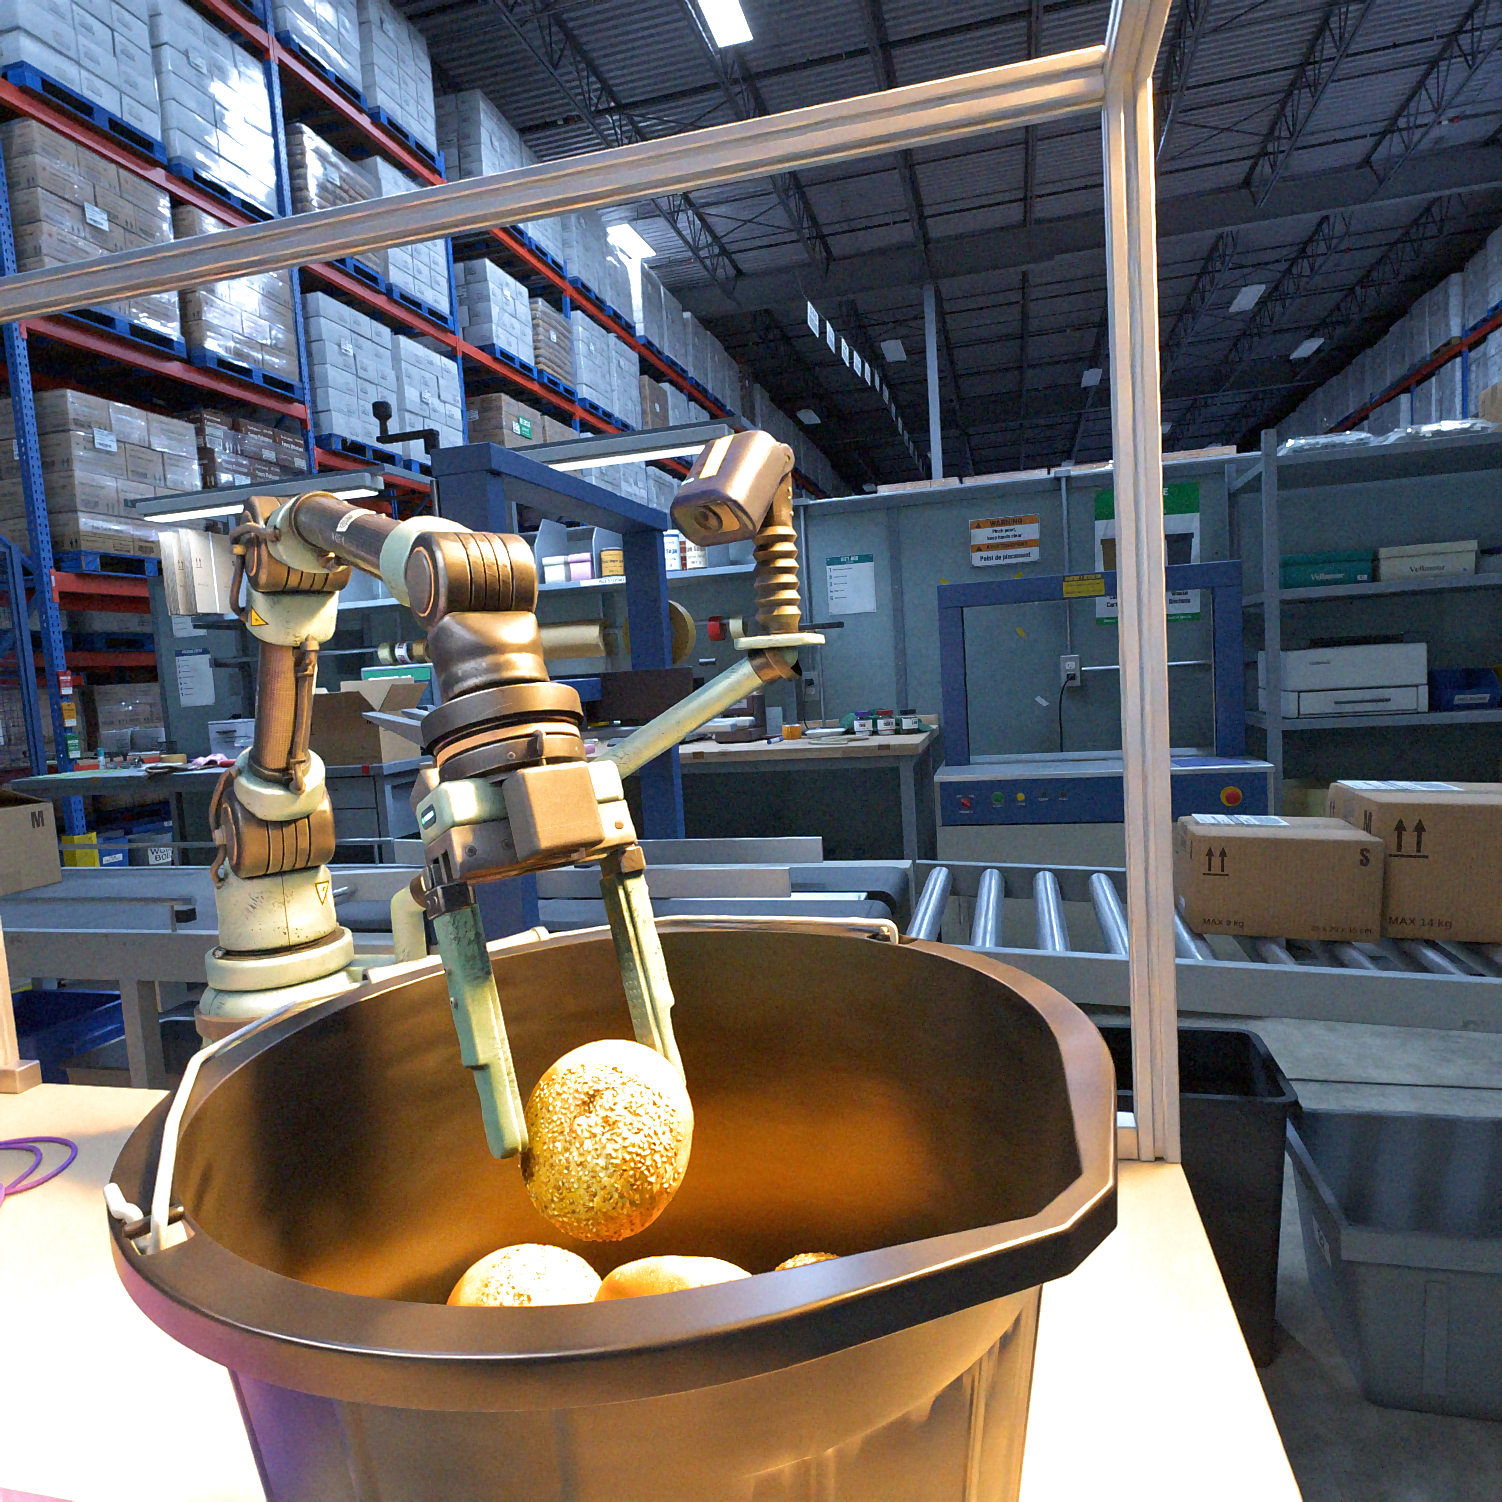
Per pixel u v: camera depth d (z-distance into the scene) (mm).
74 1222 763
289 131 9326
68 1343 617
